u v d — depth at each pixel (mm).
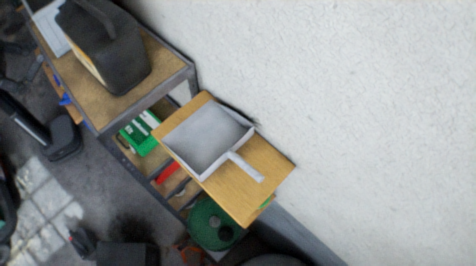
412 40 295
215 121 876
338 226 852
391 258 689
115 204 2375
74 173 2528
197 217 1790
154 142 1183
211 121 876
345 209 736
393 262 694
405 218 528
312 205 910
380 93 397
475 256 385
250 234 2241
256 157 815
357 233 770
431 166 390
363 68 394
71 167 2561
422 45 287
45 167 2554
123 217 2313
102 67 668
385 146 459
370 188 576
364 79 406
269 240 1975
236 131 857
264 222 1660
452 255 449
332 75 458
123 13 696
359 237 776
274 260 1329
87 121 751
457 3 215
